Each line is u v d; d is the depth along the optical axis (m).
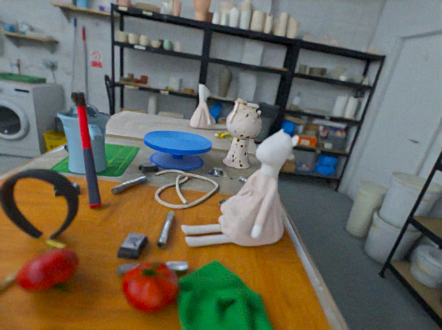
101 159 0.880
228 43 3.104
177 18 2.581
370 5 3.032
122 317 0.410
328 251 2.156
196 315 0.428
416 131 2.399
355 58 3.104
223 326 0.399
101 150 0.872
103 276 0.479
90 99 3.265
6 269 0.460
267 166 0.600
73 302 0.421
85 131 0.708
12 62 3.050
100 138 0.779
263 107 2.972
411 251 2.217
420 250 1.736
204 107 1.668
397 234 1.964
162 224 0.663
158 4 2.906
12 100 2.664
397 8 2.795
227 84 2.938
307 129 3.301
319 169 3.430
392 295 1.789
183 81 3.244
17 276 0.396
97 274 0.481
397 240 1.843
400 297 1.783
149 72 3.180
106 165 0.916
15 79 2.772
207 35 2.656
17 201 0.656
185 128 1.657
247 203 0.639
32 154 2.902
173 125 1.683
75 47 3.026
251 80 3.147
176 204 0.769
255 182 0.637
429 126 2.148
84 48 2.997
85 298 0.431
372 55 2.825
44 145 2.961
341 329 0.457
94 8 2.886
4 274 0.449
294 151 3.706
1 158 2.804
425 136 2.175
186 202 0.772
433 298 1.606
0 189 0.482
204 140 1.139
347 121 3.105
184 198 0.791
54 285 0.430
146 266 0.446
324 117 3.069
